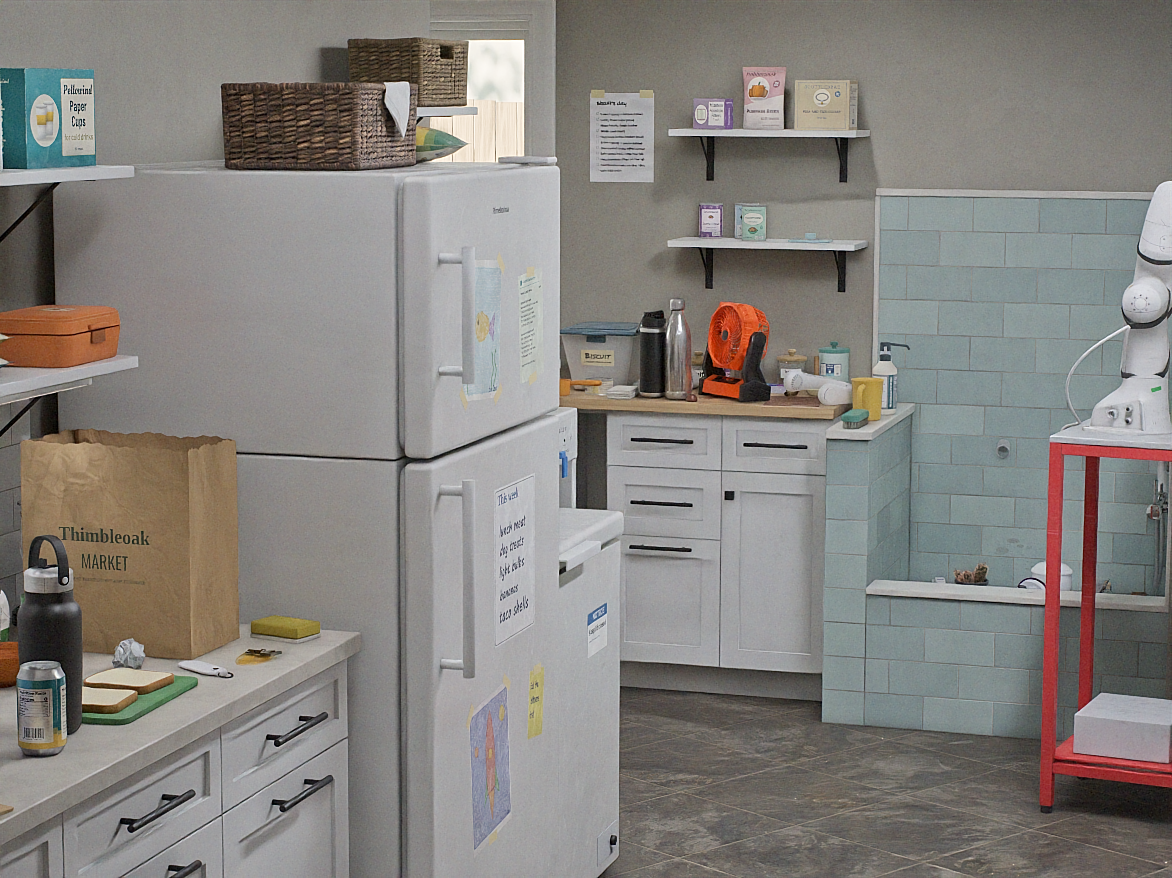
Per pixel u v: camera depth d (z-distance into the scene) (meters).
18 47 4.374
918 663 7.314
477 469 4.498
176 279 4.373
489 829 4.644
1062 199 7.704
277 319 4.326
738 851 6.163
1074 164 7.690
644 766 6.936
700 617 7.689
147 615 4.106
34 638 3.573
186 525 4.064
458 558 4.424
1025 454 7.837
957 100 7.770
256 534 4.390
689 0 7.979
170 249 4.369
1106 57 7.622
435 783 4.363
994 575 7.914
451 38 8.362
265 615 4.404
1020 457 7.843
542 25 8.118
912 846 6.209
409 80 5.550
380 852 4.397
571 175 8.167
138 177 4.370
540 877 4.951
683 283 8.102
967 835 6.302
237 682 3.945
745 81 7.846
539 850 4.937
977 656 7.260
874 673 7.356
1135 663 7.128
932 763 6.976
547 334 4.844
